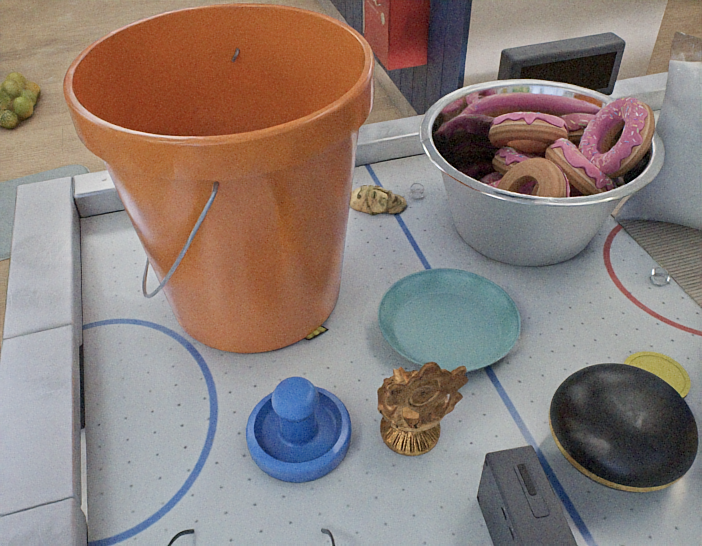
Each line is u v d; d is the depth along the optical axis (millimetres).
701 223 804
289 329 681
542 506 494
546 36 2009
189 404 654
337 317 736
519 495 502
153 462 608
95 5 3443
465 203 747
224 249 576
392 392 531
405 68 2410
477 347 694
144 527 563
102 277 791
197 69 696
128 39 638
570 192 781
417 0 2061
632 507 567
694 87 717
